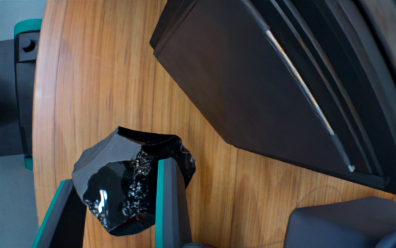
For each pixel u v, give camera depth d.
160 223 0.093
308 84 0.076
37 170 0.172
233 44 0.088
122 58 0.191
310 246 0.208
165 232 0.088
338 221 0.200
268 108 0.103
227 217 0.229
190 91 0.176
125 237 0.198
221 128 0.184
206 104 0.169
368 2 0.057
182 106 0.209
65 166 0.180
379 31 0.059
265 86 0.092
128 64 0.193
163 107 0.204
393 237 0.133
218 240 0.228
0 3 0.823
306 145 0.099
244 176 0.232
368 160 0.078
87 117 0.184
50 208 0.111
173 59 0.153
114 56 0.188
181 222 0.100
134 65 0.194
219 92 0.134
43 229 0.098
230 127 0.165
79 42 0.178
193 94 0.176
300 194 0.257
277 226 0.250
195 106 0.213
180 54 0.137
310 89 0.077
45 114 0.173
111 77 0.189
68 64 0.177
